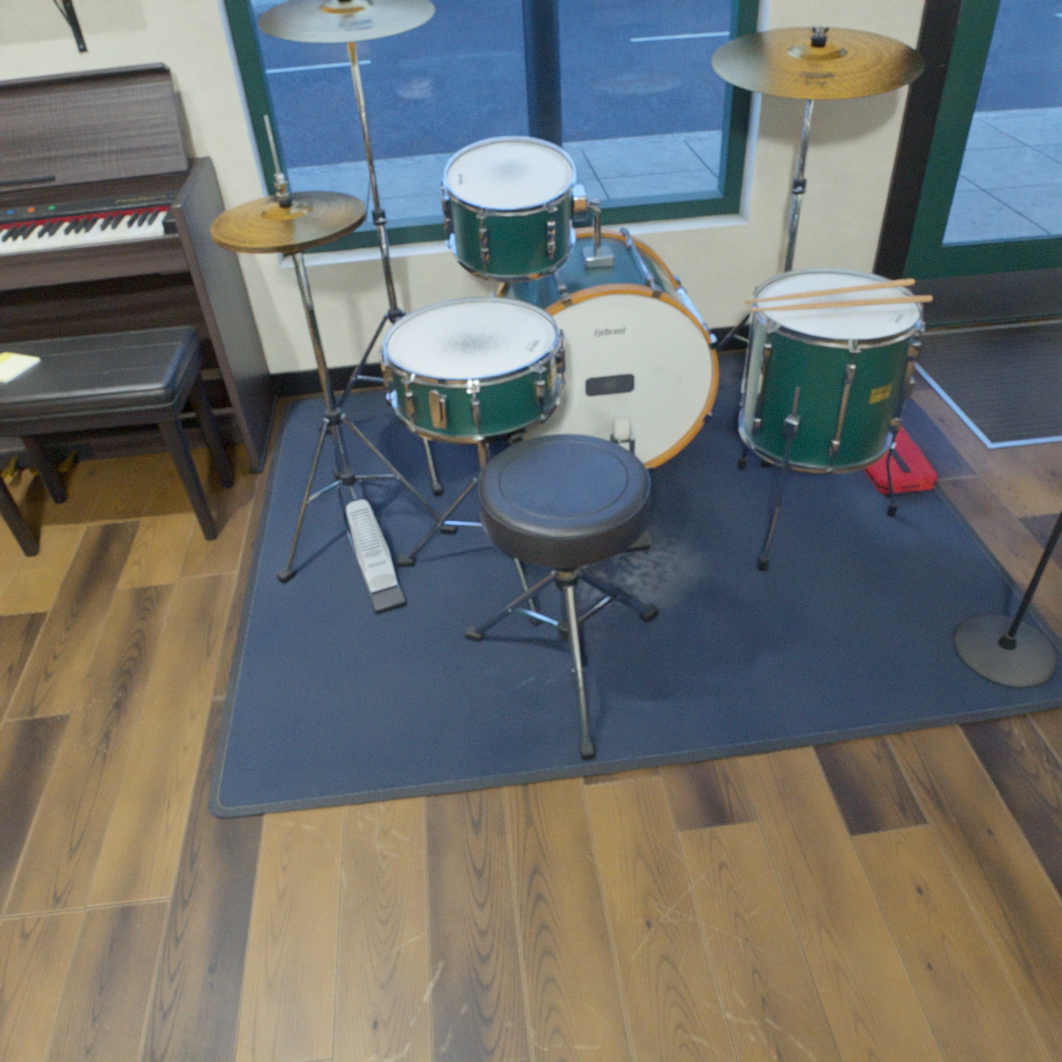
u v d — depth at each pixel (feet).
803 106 8.370
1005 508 7.600
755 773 5.682
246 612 7.075
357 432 7.141
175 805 5.720
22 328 8.697
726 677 6.295
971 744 5.751
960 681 6.142
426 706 6.238
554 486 5.310
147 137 7.440
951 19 7.915
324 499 8.198
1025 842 5.188
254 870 5.333
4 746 6.160
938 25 7.938
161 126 7.423
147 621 7.080
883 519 7.549
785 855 5.227
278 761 5.934
